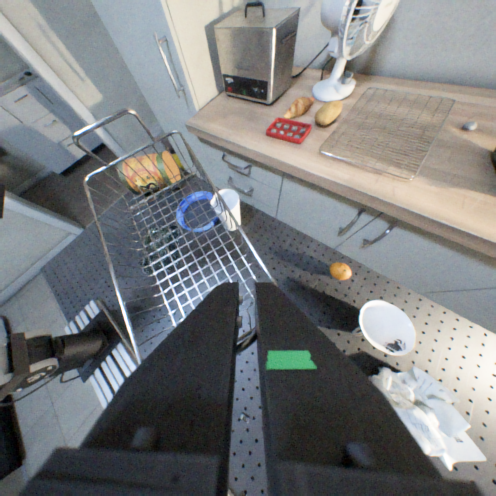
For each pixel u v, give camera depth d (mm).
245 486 298
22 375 266
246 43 498
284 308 73
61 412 1061
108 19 610
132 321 462
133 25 558
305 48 658
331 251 457
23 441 1027
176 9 469
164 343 56
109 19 607
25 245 1417
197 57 578
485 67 455
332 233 650
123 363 392
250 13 520
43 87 1734
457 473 267
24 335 304
